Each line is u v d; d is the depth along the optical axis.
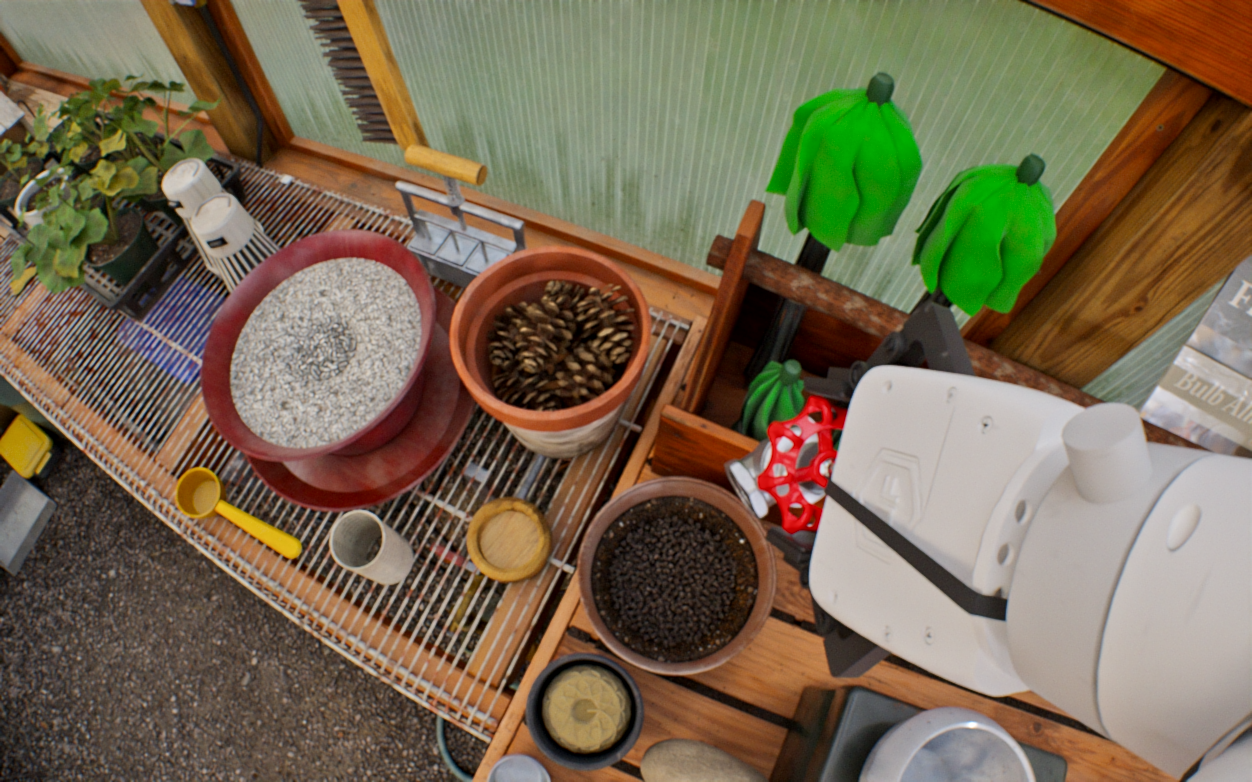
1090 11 0.265
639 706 0.438
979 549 0.141
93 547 1.311
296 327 0.583
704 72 0.510
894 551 0.178
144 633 1.218
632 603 0.521
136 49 0.855
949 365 0.210
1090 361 0.476
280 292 0.599
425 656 0.543
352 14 0.495
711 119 0.552
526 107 0.641
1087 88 0.353
